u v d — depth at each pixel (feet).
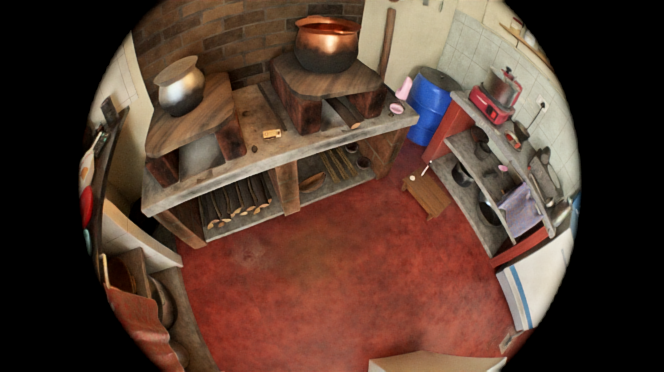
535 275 2.463
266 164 2.798
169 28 1.777
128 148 2.890
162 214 2.517
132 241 2.093
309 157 5.262
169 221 2.724
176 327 2.583
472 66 4.257
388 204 4.856
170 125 2.051
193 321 2.827
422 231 4.533
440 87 4.387
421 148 5.984
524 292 2.743
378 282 3.865
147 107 2.649
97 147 1.579
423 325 3.335
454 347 2.933
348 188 4.983
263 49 3.183
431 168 5.592
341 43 2.324
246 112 3.106
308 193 4.713
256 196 4.349
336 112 3.304
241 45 2.896
